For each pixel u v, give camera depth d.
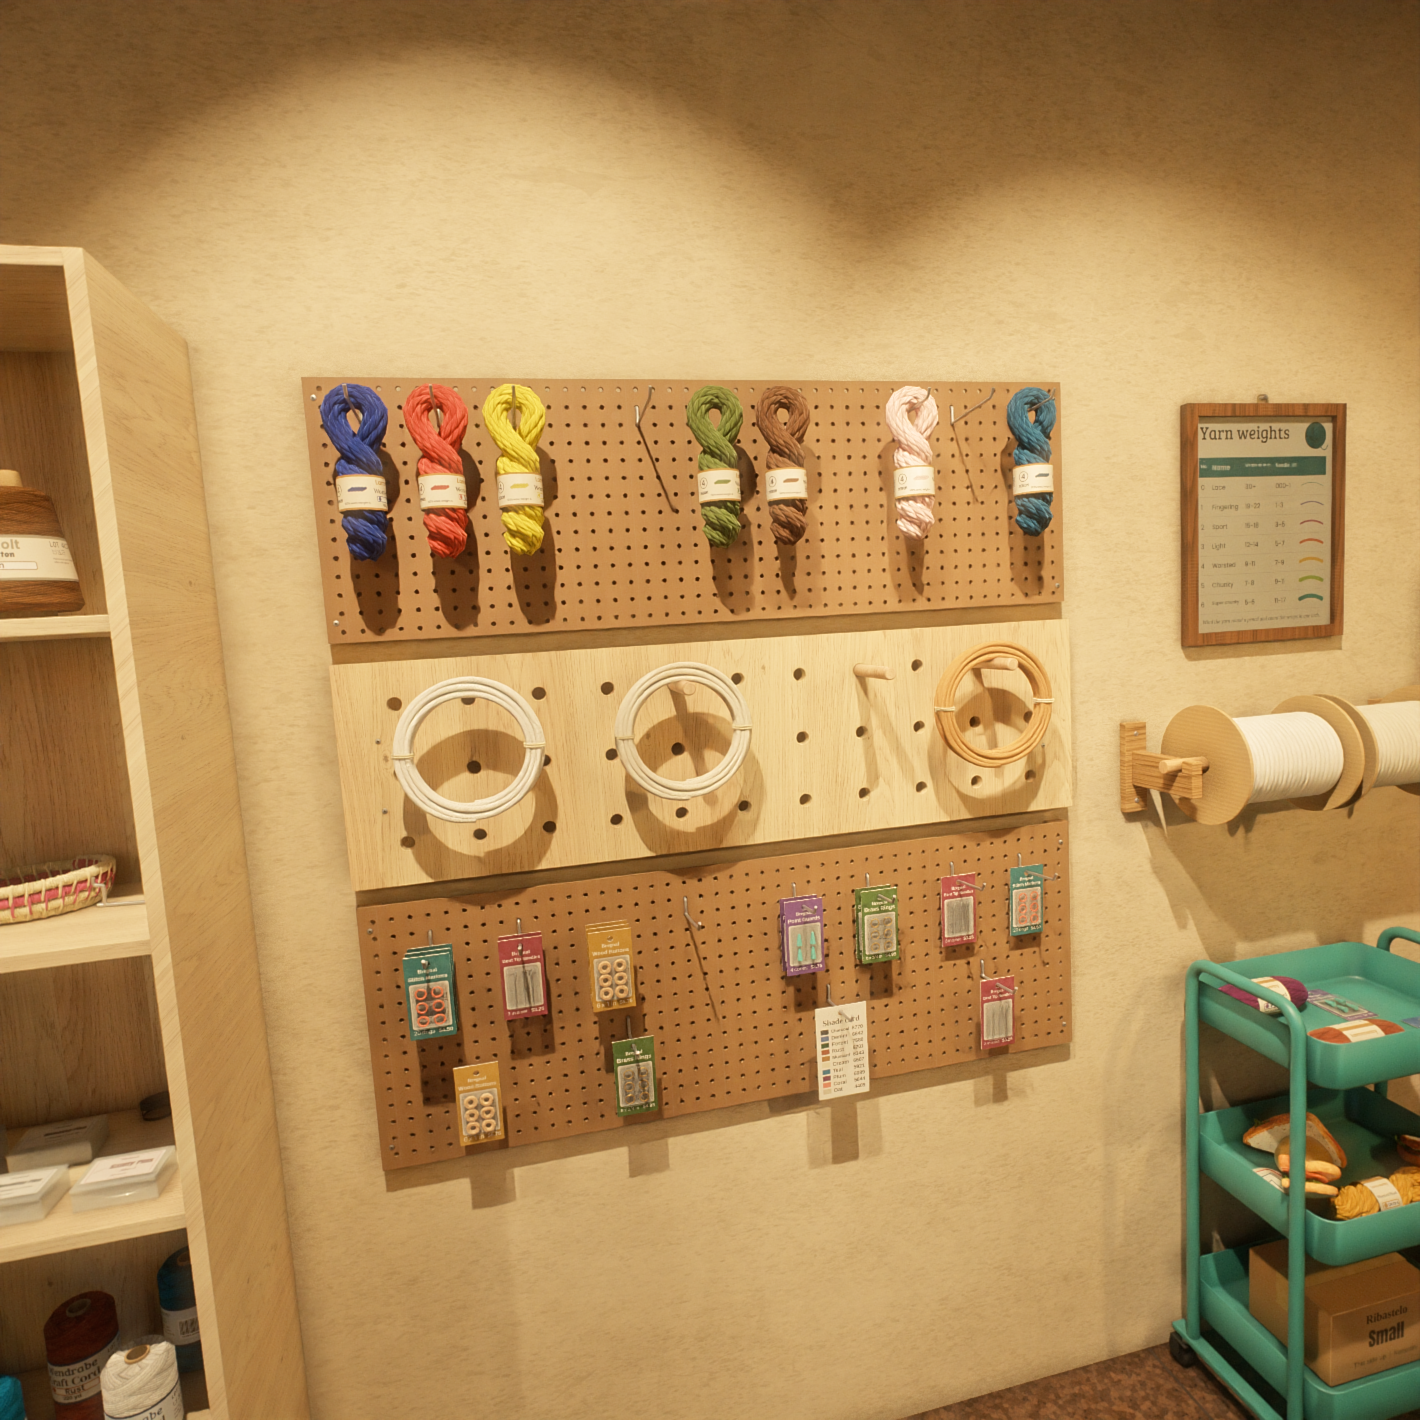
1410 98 1.614
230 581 1.223
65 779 1.186
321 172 1.206
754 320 1.364
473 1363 1.400
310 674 1.257
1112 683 1.570
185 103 1.162
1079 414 1.510
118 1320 1.260
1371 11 1.579
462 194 1.251
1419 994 1.596
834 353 1.399
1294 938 1.716
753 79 1.333
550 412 1.280
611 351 1.317
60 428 1.150
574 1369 1.441
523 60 1.254
